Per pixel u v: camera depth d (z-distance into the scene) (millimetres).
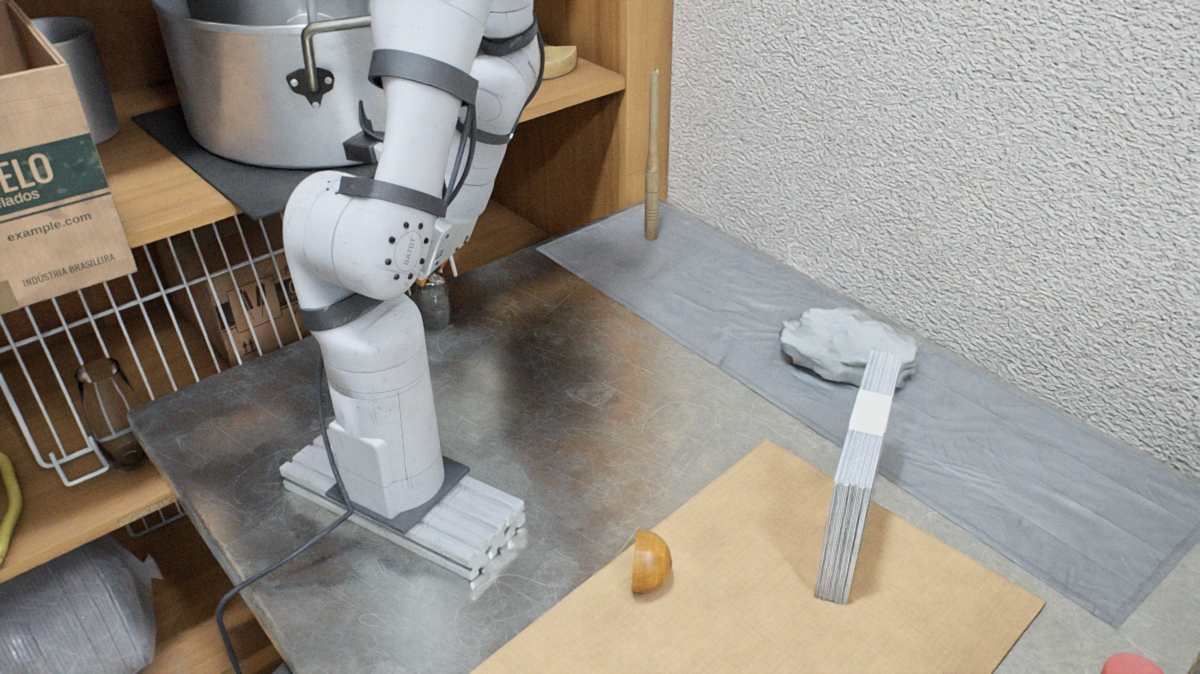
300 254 792
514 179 1900
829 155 1388
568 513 993
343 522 984
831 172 1397
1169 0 971
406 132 765
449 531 933
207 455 1066
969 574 921
